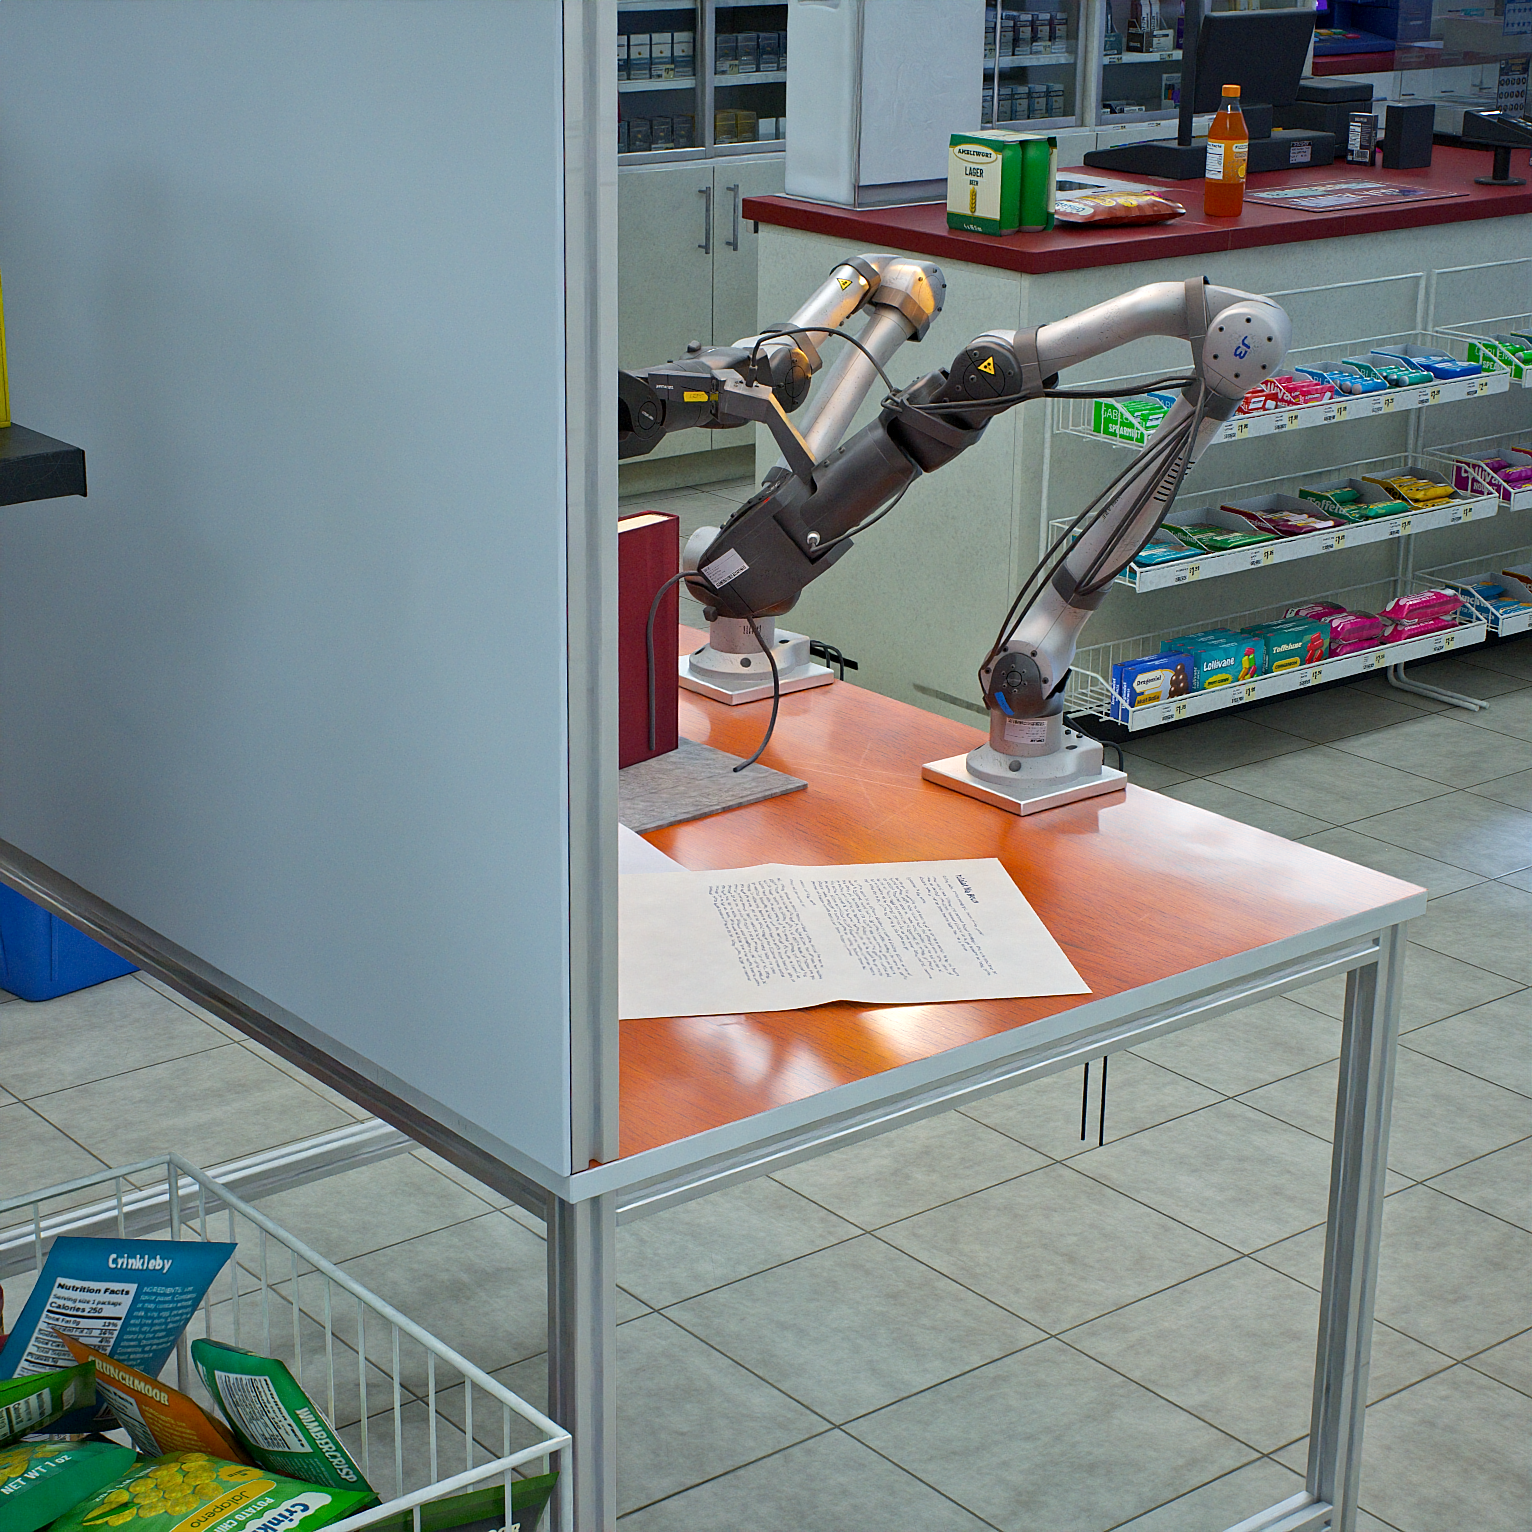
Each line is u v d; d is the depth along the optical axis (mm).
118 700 2345
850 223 5281
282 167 2003
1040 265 4955
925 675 5369
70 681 2405
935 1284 3500
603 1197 2011
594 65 1768
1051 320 5031
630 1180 2009
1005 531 5134
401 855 2054
